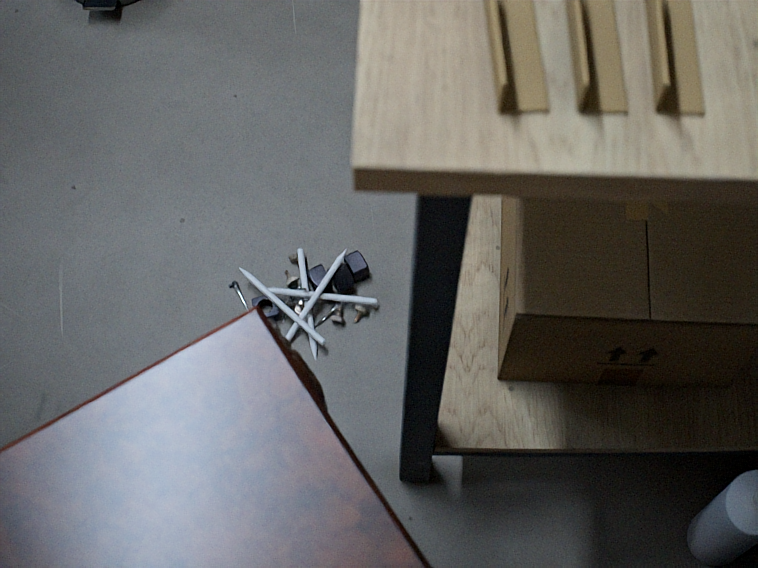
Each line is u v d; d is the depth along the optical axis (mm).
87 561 964
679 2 831
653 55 795
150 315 1655
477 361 1465
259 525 991
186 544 978
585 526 1530
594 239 1321
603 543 1518
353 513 1001
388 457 1569
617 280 1297
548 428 1424
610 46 808
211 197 1755
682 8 829
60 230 1715
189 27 1909
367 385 1619
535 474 1565
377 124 772
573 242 1318
